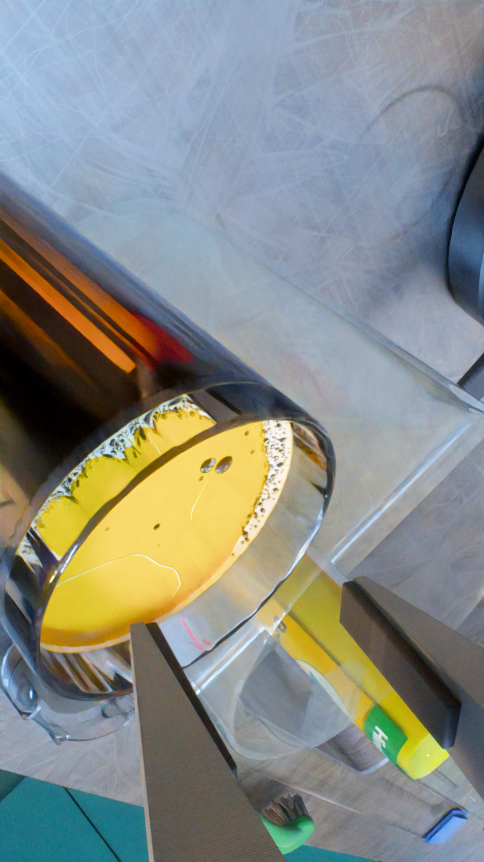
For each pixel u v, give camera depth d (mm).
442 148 427
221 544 216
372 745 999
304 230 401
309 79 350
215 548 216
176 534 202
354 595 157
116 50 291
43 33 272
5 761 505
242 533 219
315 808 938
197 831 109
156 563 204
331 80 358
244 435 196
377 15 352
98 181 319
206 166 345
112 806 2123
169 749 122
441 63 391
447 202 455
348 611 159
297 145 368
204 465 193
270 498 215
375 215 425
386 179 415
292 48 336
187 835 109
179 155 334
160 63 305
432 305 502
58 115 293
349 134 383
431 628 147
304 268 416
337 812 1002
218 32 312
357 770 955
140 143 320
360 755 987
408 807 1205
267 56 331
